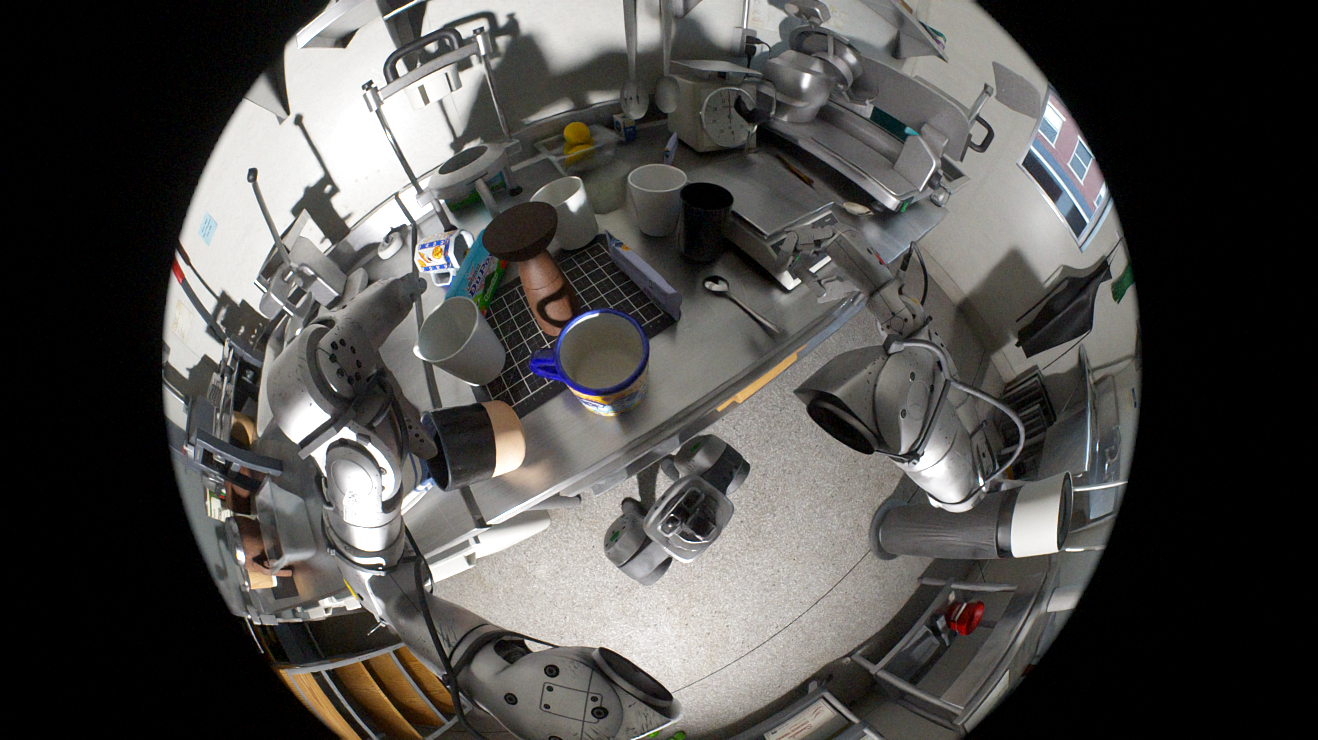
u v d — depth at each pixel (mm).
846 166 532
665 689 109
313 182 275
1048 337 732
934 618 531
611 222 497
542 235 244
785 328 400
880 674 467
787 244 310
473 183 375
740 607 924
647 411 354
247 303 254
